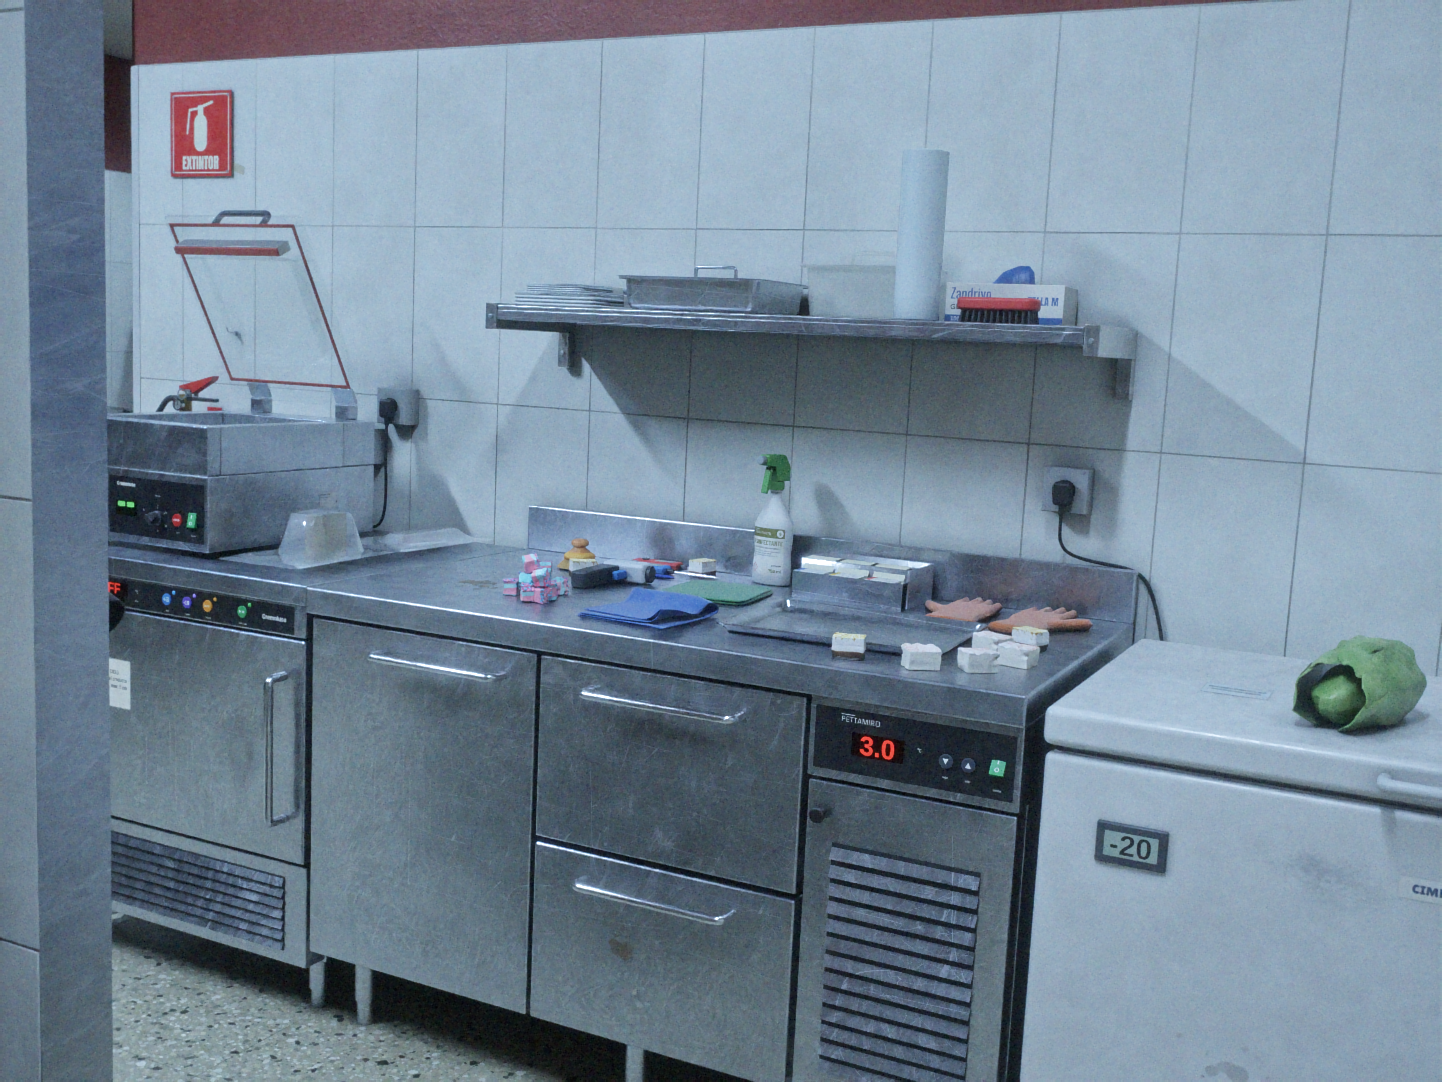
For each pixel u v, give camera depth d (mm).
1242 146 2628
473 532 3480
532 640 2516
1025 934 2282
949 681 2201
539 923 2584
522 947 2606
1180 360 2713
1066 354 2807
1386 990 1960
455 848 2652
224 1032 2856
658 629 2492
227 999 2996
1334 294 2584
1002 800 2175
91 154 1267
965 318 2642
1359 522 2603
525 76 3290
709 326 2808
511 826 2591
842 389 3021
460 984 2679
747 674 2334
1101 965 2133
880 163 2936
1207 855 2049
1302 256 2601
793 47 2995
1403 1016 1954
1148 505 2765
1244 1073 2056
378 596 2674
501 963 2631
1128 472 2776
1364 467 2591
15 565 1268
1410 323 2534
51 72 1224
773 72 3020
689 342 3169
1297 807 1988
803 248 3030
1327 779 1961
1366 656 2073
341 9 3511
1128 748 2078
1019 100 2799
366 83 3491
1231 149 2637
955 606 2748
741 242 3091
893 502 2995
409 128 3447
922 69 2878
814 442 3061
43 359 1246
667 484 3229
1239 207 2641
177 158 3777
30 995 1316
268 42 3623
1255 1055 2046
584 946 2545
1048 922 2163
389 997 3040
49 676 1284
